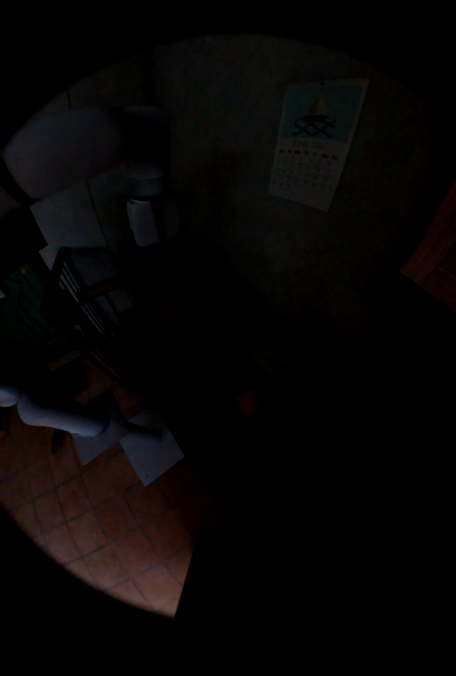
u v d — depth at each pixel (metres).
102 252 1.056
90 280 1.115
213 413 0.454
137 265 1.336
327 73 0.140
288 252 0.489
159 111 0.125
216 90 0.308
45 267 0.362
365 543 0.184
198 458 0.369
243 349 0.613
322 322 0.508
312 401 0.410
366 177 0.233
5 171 0.055
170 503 0.726
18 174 0.065
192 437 0.403
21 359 0.231
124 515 0.619
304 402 0.430
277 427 0.410
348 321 0.431
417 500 0.183
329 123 0.211
